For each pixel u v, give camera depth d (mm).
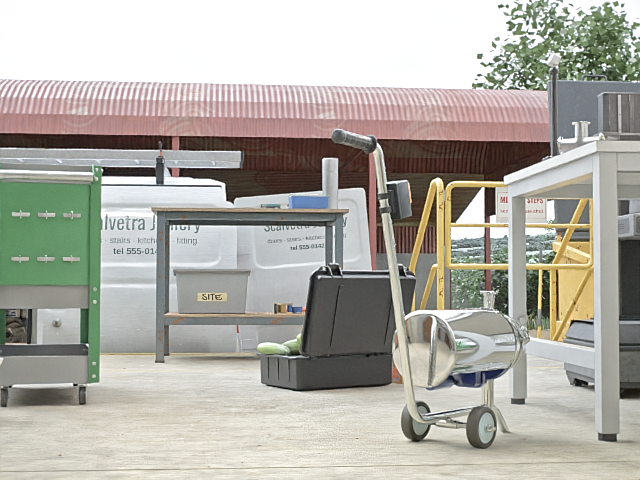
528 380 4088
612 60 36564
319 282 3529
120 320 5816
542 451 2336
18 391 3628
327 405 3230
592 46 35915
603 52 35358
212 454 2290
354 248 6193
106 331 5804
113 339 5805
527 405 3234
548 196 3300
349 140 2163
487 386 2574
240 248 6156
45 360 3184
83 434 2590
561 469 2107
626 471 2084
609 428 2484
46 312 5776
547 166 2889
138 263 5882
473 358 2376
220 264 5922
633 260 3822
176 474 2047
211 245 5953
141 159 6240
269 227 6181
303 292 6164
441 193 5759
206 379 4113
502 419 2621
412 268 6591
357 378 3773
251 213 5071
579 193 3311
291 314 5098
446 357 2320
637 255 3824
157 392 3610
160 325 4997
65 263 3214
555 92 2946
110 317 5811
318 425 2768
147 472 2068
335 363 3719
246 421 2847
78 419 2878
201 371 4494
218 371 4496
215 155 6288
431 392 3627
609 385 2489
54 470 2085
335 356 3705
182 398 3421
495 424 2402
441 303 5730
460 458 2242
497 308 35664
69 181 3228
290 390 3690
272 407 3175
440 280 5737
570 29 36691
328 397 3461
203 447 2388
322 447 2392
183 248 5932
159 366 4764
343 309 3608
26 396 3467
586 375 3641
